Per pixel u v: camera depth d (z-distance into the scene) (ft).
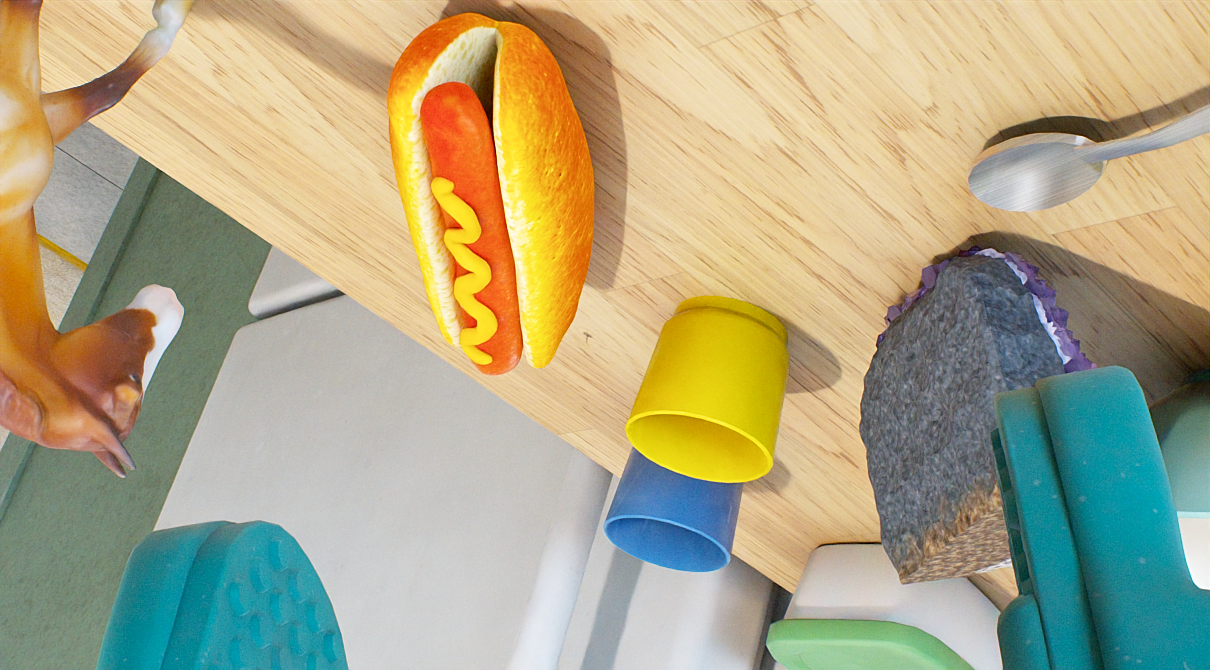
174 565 0.443
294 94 1.774
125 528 4.917
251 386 4.111
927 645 2.270
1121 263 1.629
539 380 2.231
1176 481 1.625
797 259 1.788
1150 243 1.587
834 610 2.353
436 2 1.565
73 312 6.103
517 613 2.910
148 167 6.329
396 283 2.097
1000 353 1.557
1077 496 0.377
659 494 2.127
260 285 4.378
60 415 1.390
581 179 1.619
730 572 2.658
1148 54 1.360
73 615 4.870
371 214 1.958
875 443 1.801
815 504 2.340
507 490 3.119
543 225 1.608
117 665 0.423
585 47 1.563
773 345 1.886
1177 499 1.612
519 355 1.856
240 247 5.373
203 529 0.456
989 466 1.566
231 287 5.261
